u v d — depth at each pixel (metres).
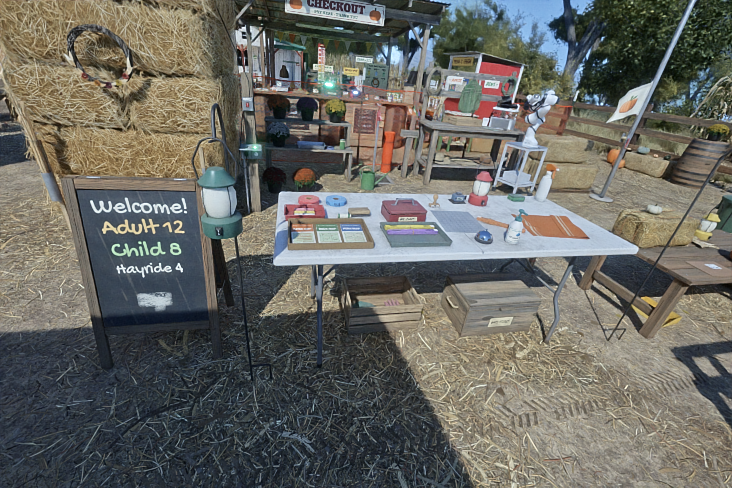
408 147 4.777
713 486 1.347
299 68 18.431
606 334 2.147
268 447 1.316
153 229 1.439
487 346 1.943
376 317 1.897
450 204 1.945
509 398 1.633
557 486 1.290
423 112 4.804
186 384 1.531
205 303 1.586
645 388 1.774
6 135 4.980
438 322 2.094
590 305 2.427
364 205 1.796
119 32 2.179
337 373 1.668
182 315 1.578
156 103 2.411
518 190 4.978
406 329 2.007
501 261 2.905
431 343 1.921
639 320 2.319
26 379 1.477
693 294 2.713
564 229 1.755
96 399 1.425
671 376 1.870
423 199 1.979
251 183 3.190
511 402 1.614
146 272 1.483
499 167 4.636
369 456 1.323
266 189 3.966
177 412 1.408
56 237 2.557
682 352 2.061
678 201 5.282
